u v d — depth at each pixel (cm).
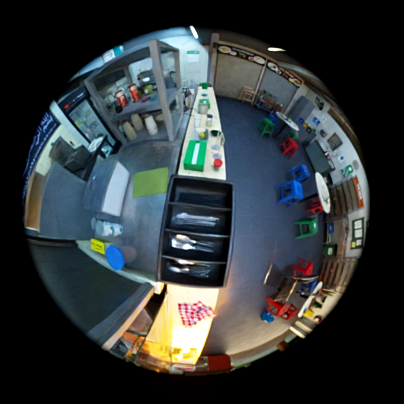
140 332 21.6
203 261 38.1
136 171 57.3
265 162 164.8
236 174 154.8
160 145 63.0
